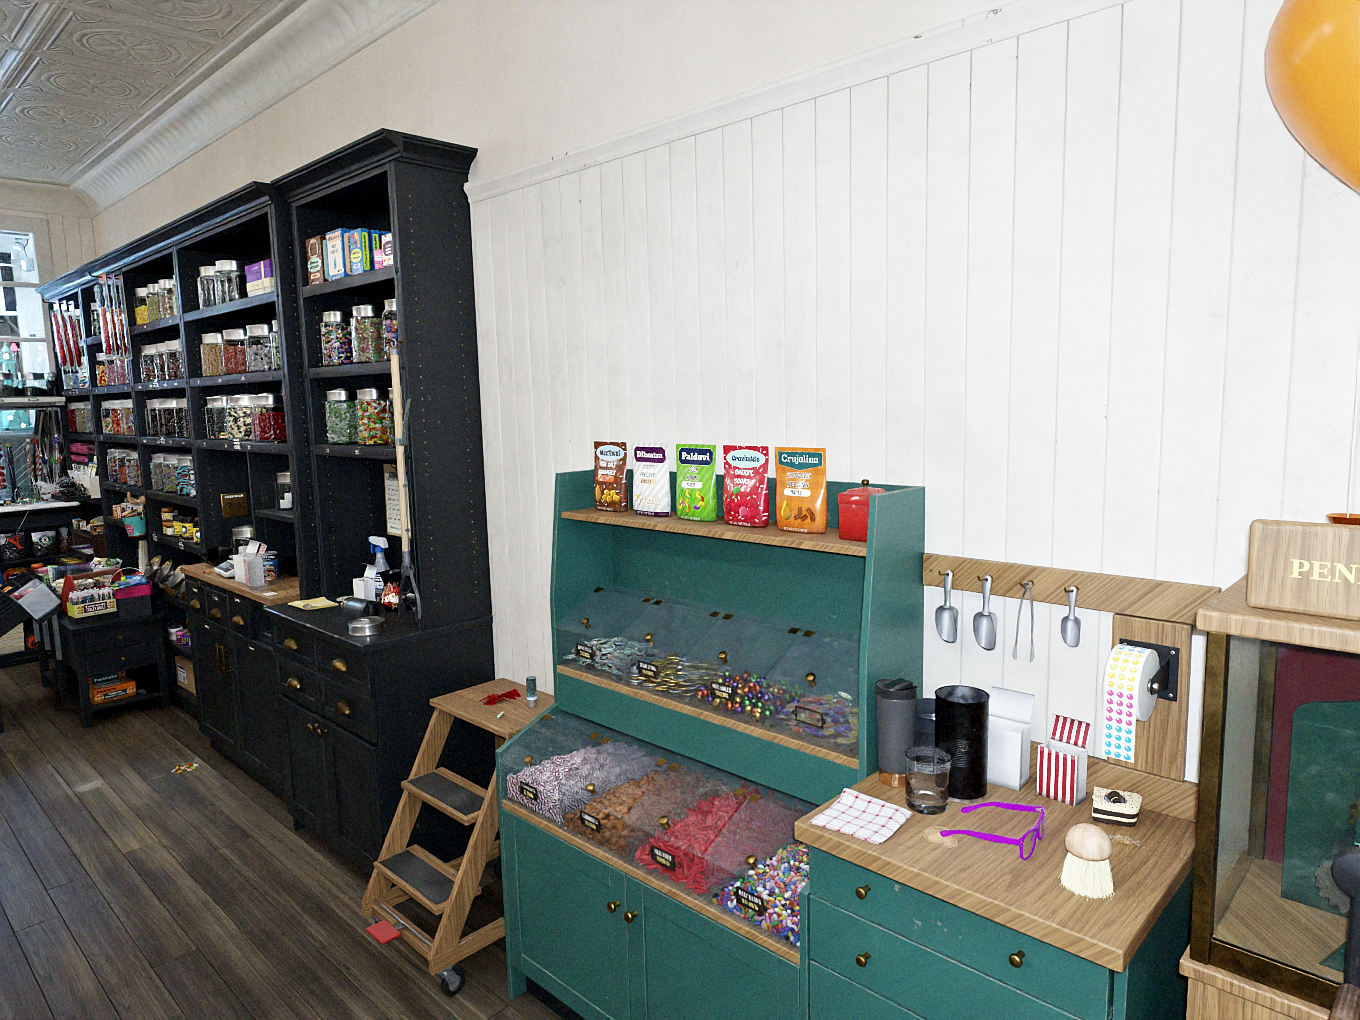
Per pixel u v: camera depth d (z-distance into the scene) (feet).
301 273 10.809
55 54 12.187
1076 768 5.336
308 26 11.127
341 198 10.318
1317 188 4.463
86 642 15.100
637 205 7.861
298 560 11.419
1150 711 4.986
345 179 9.703
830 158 6.425
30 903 9.835
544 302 8.939
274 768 11.972
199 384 13.339
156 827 11.541
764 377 7.075
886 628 5.912
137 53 12.227
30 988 8.386
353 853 9.971
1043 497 5.611
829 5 6.289
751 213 6.983
